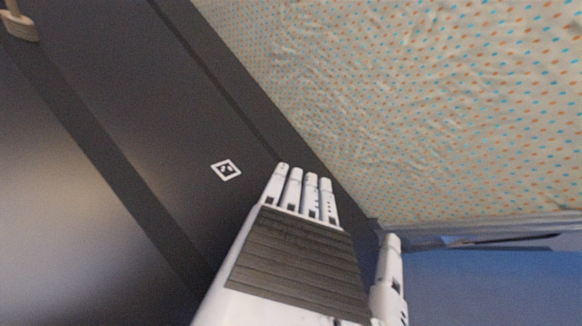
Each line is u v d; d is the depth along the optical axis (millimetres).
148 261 155
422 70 358
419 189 455
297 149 498
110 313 126
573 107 282
